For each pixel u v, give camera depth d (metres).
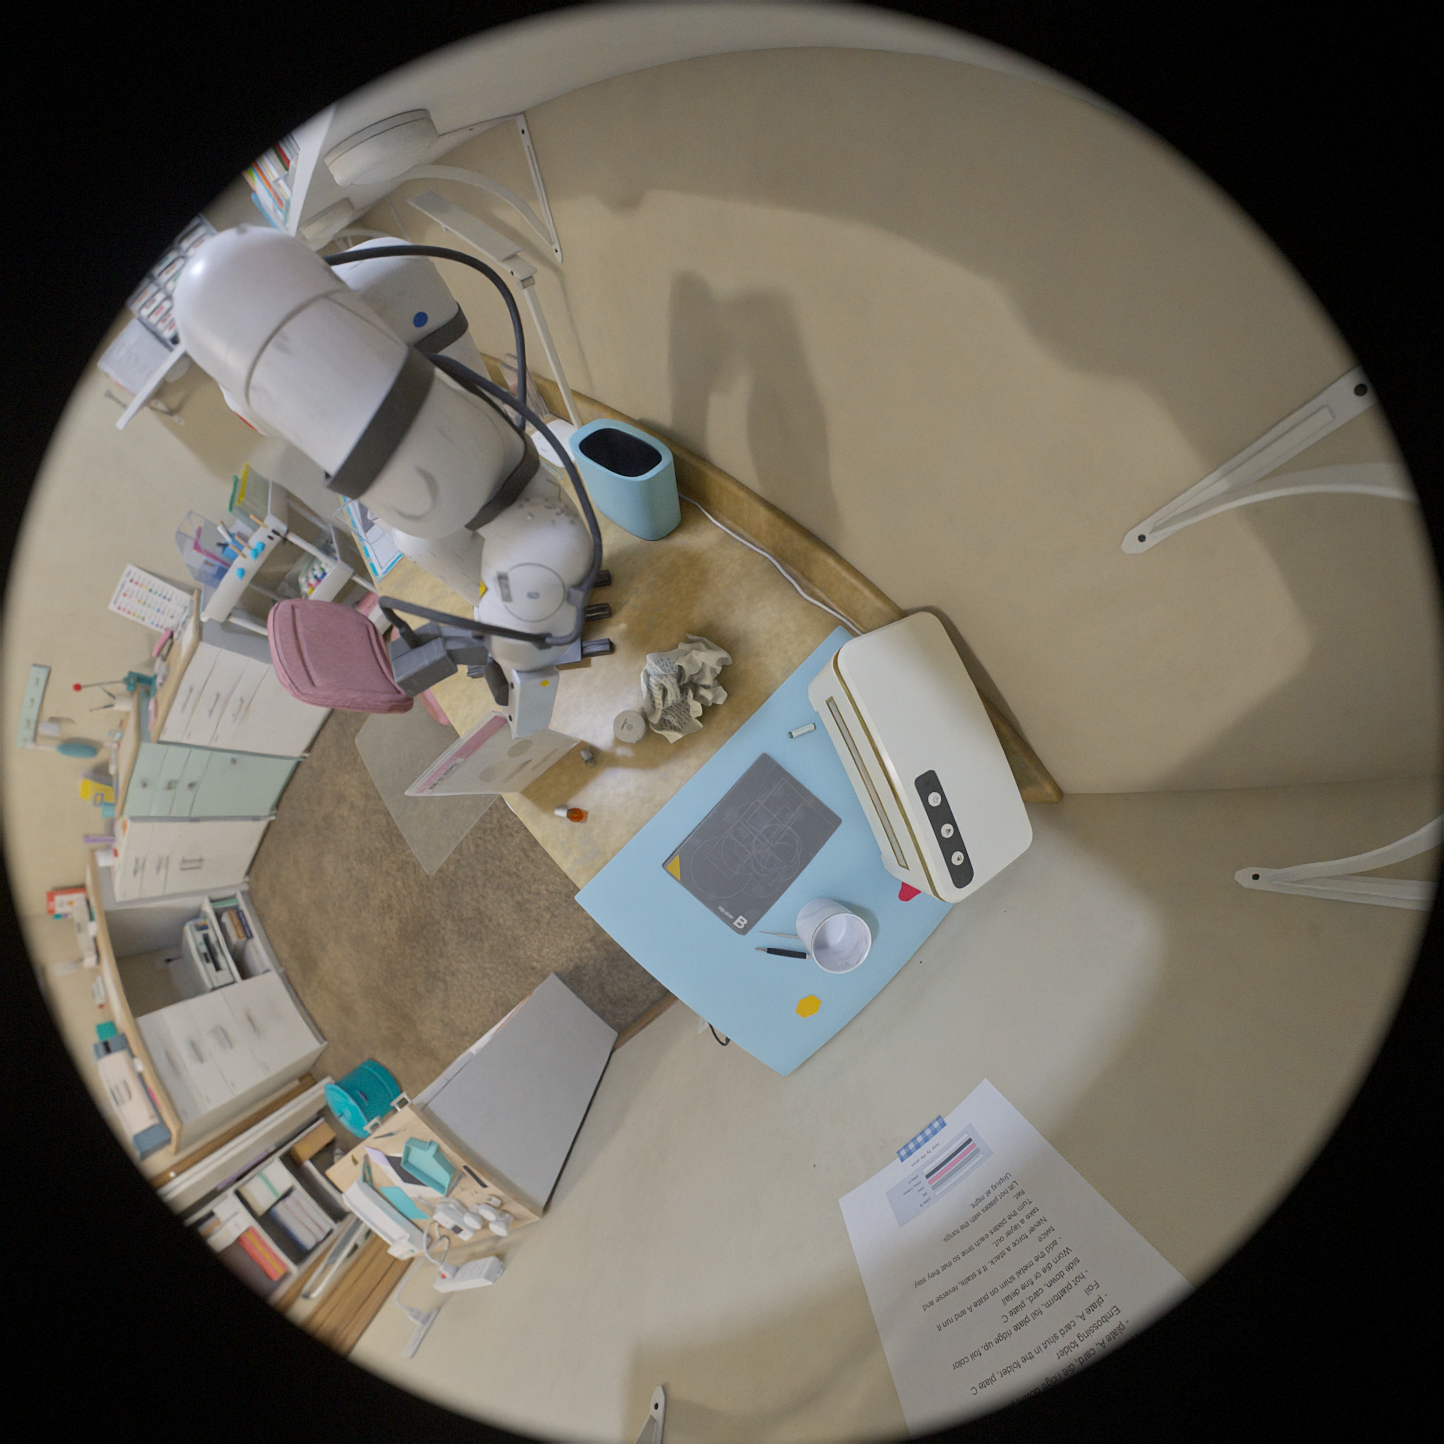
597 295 0.298
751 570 0.558
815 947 0.444
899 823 0.373
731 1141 0.353
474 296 0.397
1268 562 0.074
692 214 0.153
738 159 0.093
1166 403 0.080
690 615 0.543
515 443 0.178
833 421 0.300
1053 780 0.419
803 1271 0.126
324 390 0.064
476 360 0.169
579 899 0.464
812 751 0.503
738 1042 0.428
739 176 0.107
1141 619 0.190
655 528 0.535
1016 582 0.285
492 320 0.455
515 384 0.632
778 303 0.212
